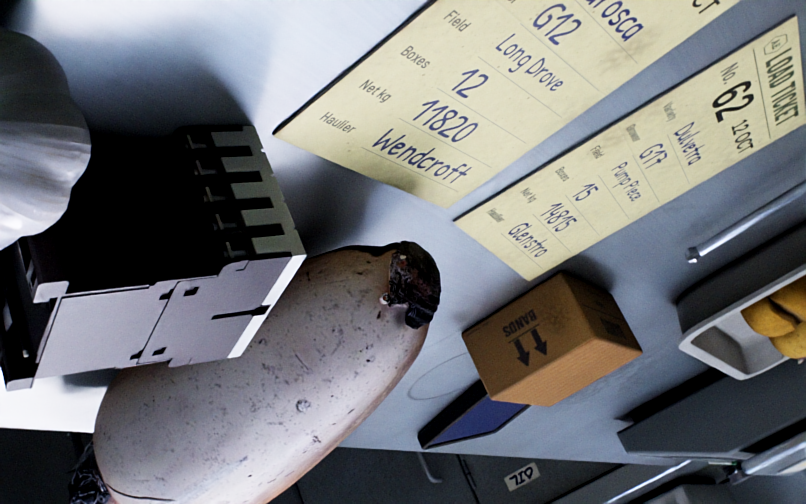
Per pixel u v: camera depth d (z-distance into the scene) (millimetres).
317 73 268
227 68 251
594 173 396
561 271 487
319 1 243
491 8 271
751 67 369
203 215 255
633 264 522
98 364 266
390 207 354
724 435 833
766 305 600
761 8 335
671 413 859
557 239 443
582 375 520
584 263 490
